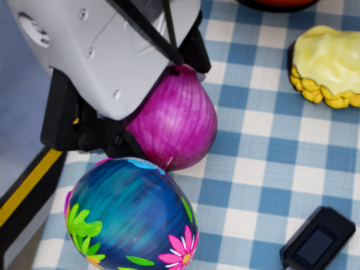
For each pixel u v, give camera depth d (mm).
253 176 439
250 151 448
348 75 441
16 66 733
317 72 443
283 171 440
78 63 305
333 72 441
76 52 298
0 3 776
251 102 466
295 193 432
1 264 878
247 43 491
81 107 369
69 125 342
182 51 419
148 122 398
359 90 445
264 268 409
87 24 292
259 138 453
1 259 881
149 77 350
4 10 771
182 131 399
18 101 711
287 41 491
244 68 480
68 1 277
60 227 426
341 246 403
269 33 494
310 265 397
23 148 683
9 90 718
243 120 460
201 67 425
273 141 451
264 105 465
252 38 493
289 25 497
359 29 494
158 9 330
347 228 407
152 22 332
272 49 487
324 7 505
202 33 496
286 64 481
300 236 406
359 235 418
